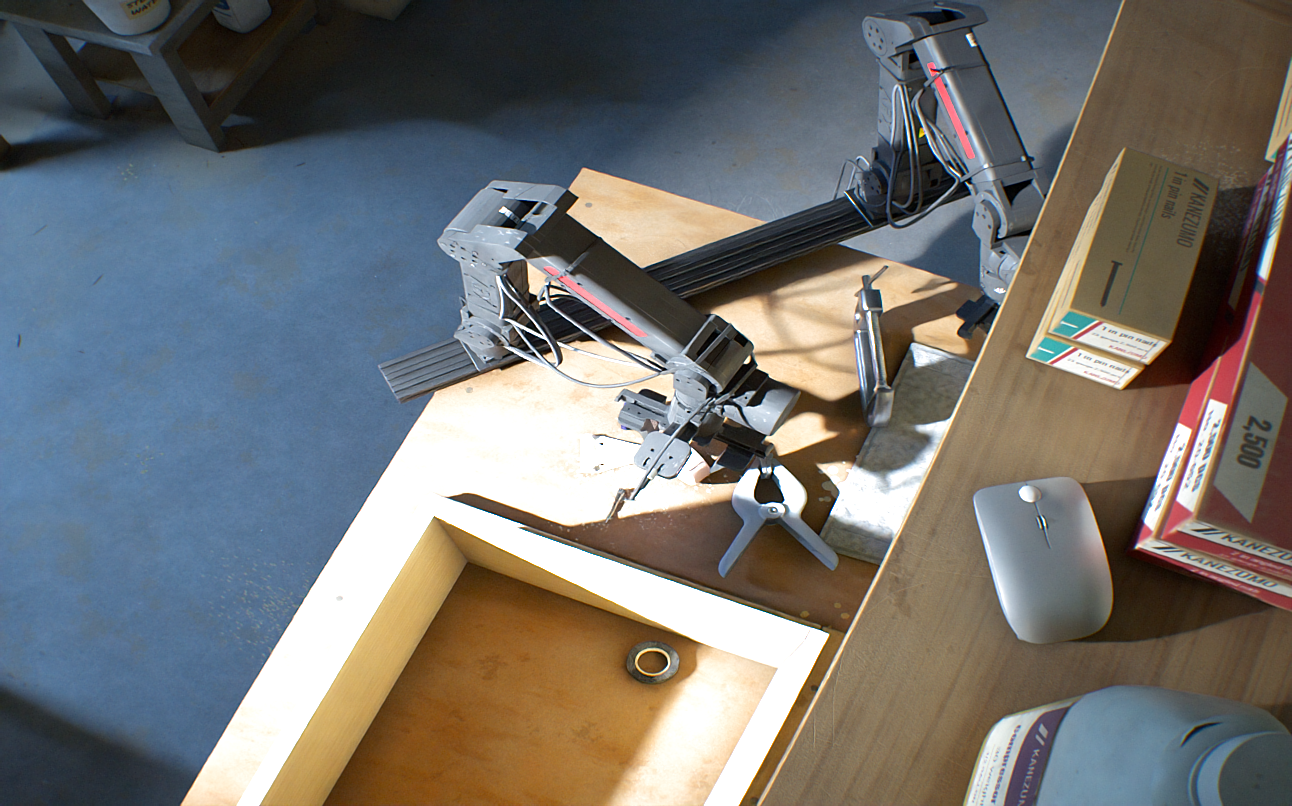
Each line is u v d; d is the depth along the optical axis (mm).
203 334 2596
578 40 2892
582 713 1420
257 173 2758
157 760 2232
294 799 1254
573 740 1407
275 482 2459
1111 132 820
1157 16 864
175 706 2276
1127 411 737
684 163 2743
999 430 734
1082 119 825
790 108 2800
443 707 1425
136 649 2322
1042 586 671
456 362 1581
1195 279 773
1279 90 836
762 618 1215
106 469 2476
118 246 2690
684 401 1356
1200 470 644
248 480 2462
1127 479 719
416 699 1430
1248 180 804
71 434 2508
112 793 2205
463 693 1432
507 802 1378
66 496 2453
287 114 2823
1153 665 673
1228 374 669
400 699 1430
